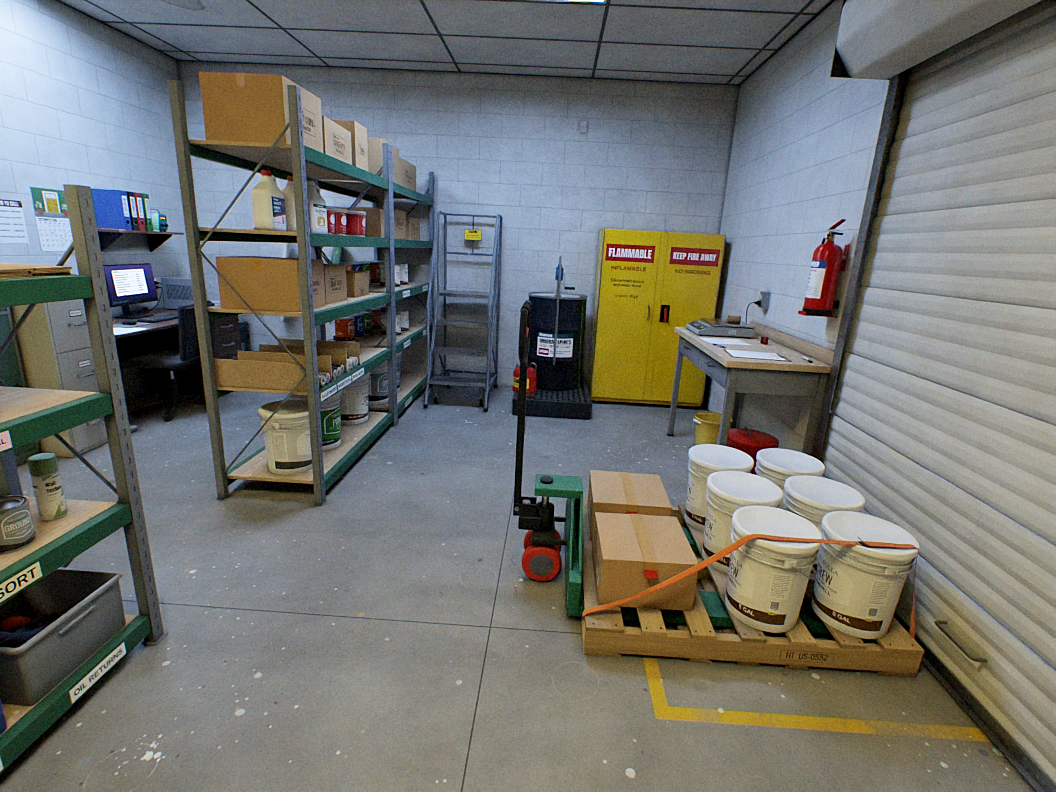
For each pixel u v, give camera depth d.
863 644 1.853
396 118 4.850
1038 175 1.663
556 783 1.434
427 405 4.613
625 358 4.894
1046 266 1.603
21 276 1.345
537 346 4.818
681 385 4.942
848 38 2.236
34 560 1.383
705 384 5.173
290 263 2.602
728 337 3.669
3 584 1.304
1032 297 1.645
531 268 5.163
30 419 1.351
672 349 4.855
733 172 4.705
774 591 1.840
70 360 3.213
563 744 1.549
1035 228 1.654
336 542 2.518
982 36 1.924
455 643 1.920
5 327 2.992
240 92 2.401
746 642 1.860
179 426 3.895
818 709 1.716
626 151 4.849
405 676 1.762
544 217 5.031
